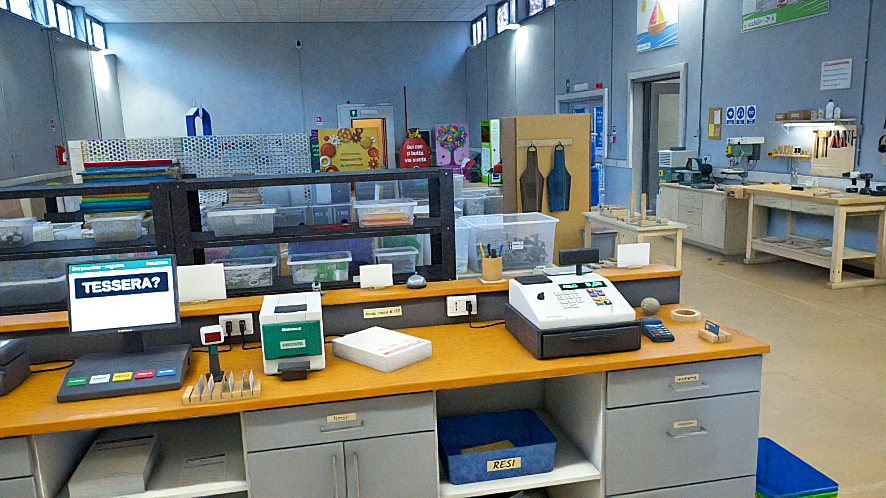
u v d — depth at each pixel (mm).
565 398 2634
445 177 3989
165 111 22041
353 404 2096
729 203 8301
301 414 2068
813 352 4878
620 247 2894
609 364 2227
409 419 2142
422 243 5680
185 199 3722
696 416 2353
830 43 7356
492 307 2740
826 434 3620
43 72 15385
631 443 2320
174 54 21795
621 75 12214
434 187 4391
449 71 23637
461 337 2545
